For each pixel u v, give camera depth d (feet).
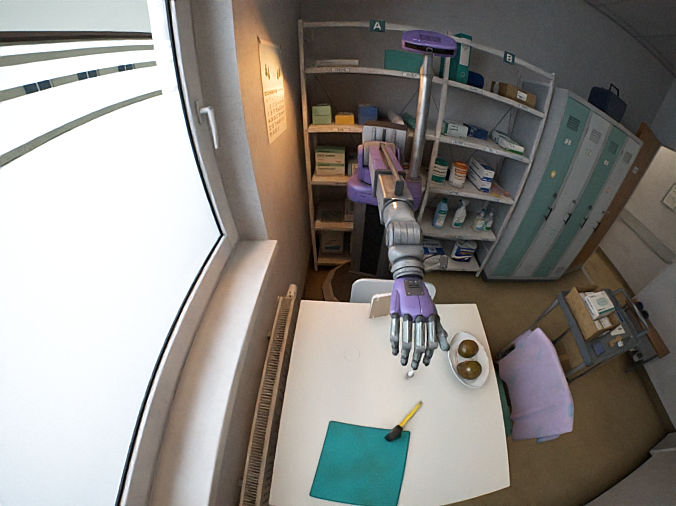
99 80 0.603
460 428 1.775
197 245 2.075
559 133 2.653
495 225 5.600
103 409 0.761
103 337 0.911
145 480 0.794
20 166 0.339
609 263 6.228
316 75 4.090
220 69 1.517
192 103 1.493
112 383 0.902
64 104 0.459
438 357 2.442
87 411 0.638
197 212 2.027
